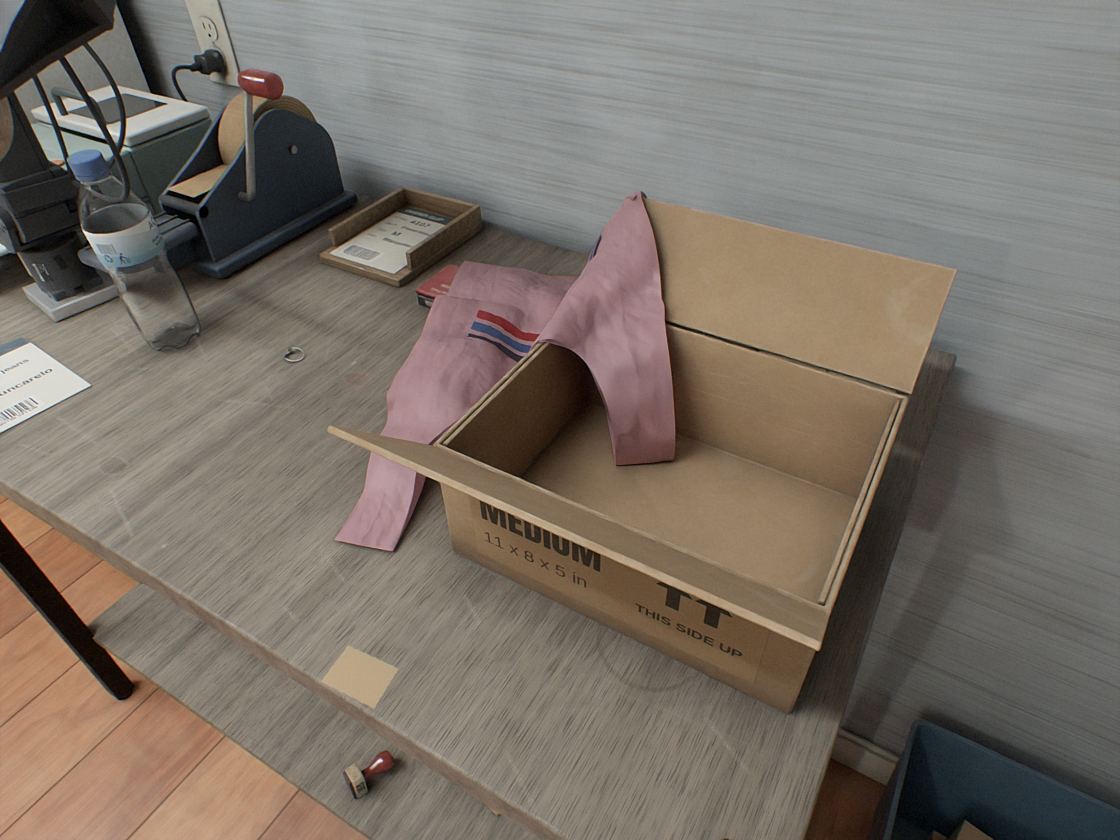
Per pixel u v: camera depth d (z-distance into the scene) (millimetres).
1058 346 718
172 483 637
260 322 823
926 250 729
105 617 1343
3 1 393
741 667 465
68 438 683
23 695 1440
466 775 447
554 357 603
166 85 1189
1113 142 603
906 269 555
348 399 718
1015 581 906
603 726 468
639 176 846
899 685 1129
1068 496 804
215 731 1377
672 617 471
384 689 489
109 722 1395
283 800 1281
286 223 959
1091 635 895
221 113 901
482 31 839
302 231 969
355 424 690
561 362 618
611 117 820
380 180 1065
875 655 1117
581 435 667
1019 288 705
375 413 701
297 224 960
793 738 459
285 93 1061
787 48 686
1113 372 706
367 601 542
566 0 768
